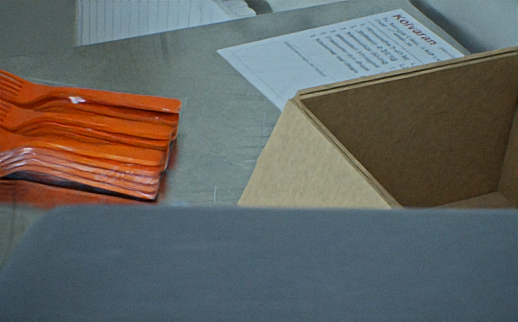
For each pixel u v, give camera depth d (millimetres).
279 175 822
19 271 60
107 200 936
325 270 60
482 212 70
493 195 974
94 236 65
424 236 65
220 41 1152
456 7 1217
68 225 67
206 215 69
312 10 1217
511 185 961
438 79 880
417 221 68
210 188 959
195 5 1616
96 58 1109
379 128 879
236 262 61
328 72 1118
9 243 885
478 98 910
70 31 2298
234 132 1027
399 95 871
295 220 68
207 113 1048
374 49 1160
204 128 1028
